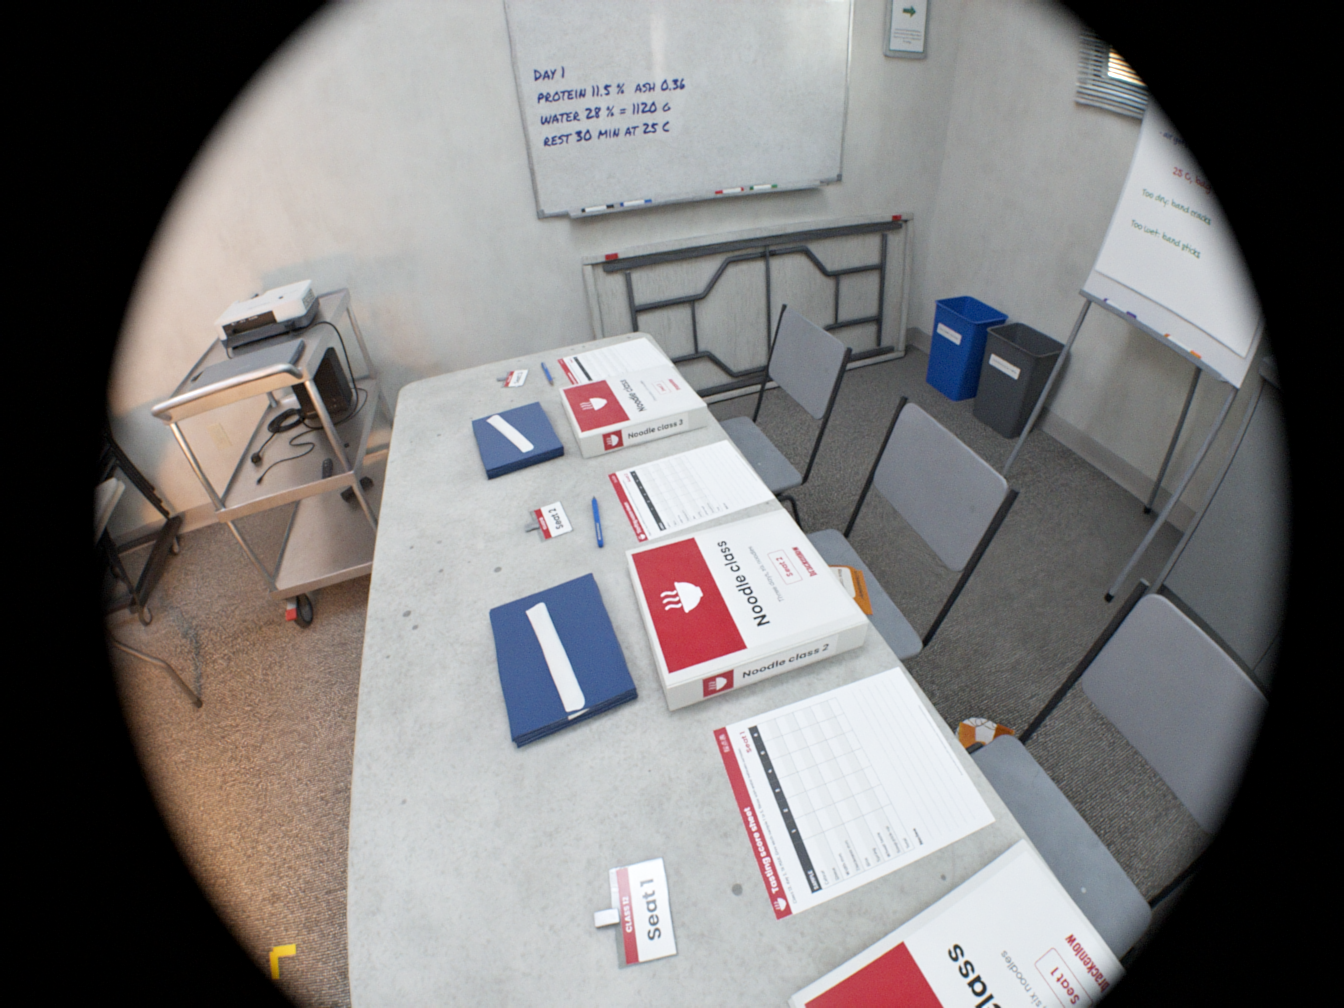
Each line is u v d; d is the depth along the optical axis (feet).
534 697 2.251
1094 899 2.339
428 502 3.432
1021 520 6.645
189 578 6.514
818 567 2.655
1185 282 4.402
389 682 2.422
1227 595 4.376
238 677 5.324
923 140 8.273
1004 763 2.941
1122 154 5.733
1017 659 5.146
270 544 6.969
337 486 5.054
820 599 2.488
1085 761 4.308
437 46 5.449
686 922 1.684
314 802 4.336
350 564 5.736
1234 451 4.069
